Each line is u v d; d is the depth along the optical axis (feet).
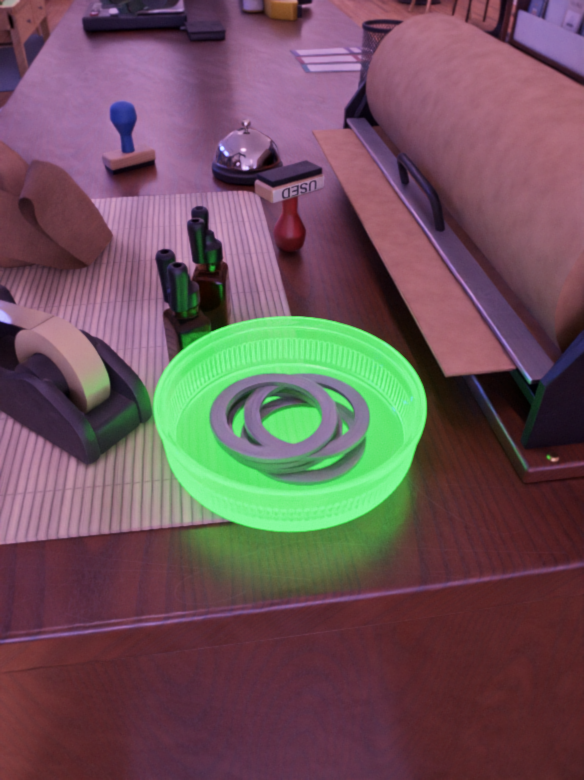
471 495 1.273
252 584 1.116
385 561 1.154
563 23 8.356
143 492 1.259
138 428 1.398
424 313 1.467
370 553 1.167
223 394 1.360
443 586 1.124
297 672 1.380
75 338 1.272
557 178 1.274
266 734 1.564
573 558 1.159
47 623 1.055
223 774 1.692
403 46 2.105
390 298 1.830
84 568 1.138
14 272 1.912
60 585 1.111
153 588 1.109
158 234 2.101
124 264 1.949
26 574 1.127
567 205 1.223
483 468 1.329
